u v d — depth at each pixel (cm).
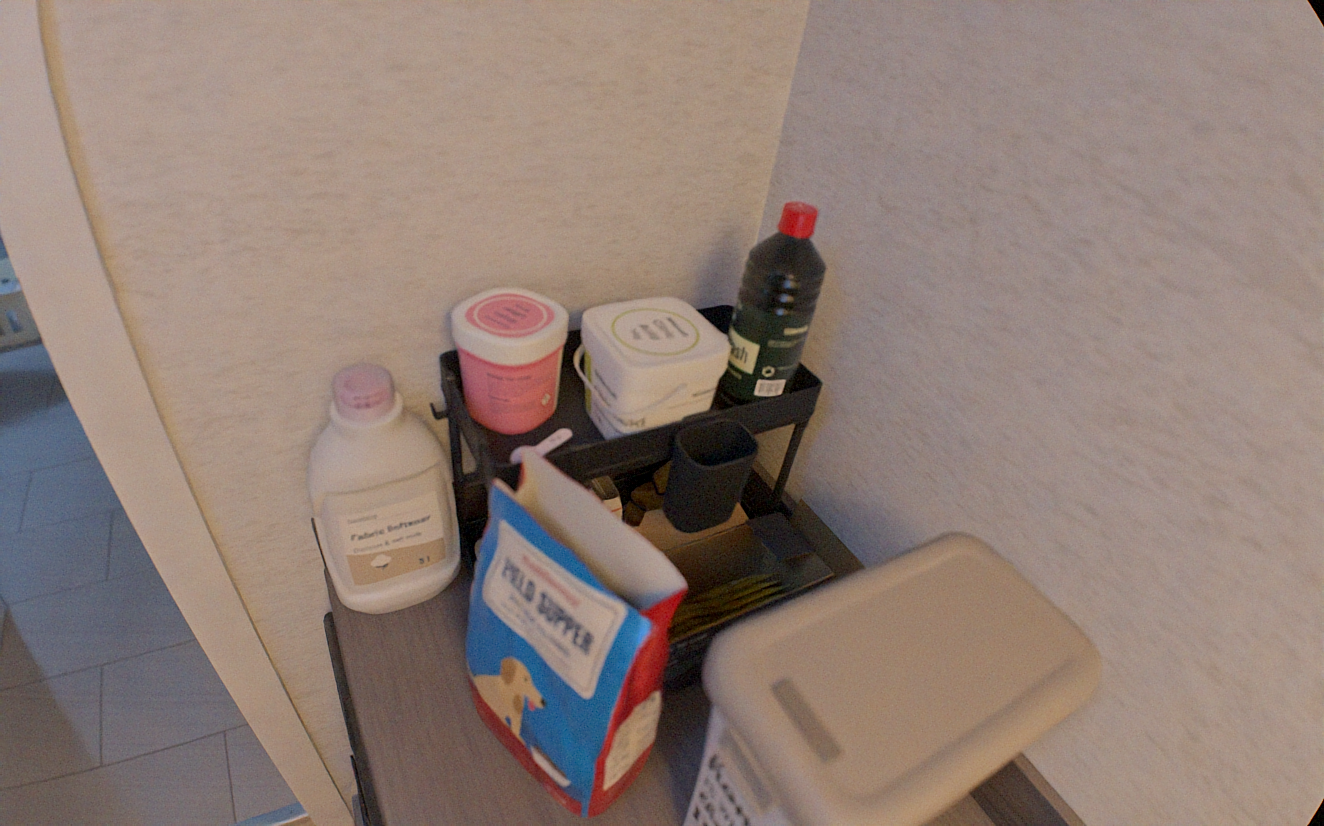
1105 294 50.7
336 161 58.4
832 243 76.6
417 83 57.7
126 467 63.6
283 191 57.7
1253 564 44.0
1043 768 64.5
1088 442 54.6
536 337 63.9
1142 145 45.4
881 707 43.2
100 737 142.7
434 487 74.2
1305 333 38.4
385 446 66.9
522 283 75.6
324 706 105.0
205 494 71.8
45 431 219.3
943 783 39.1
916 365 69.7
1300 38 33.4
